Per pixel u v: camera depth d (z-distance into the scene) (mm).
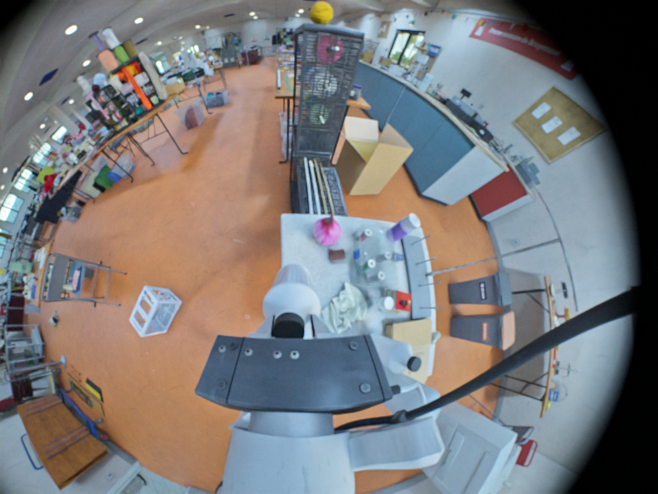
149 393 929
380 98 1103
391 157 719
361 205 1185
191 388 945
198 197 1302
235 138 1500
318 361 78
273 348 90
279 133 1472
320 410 54
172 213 1289
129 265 1211
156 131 1922
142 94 576
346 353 79
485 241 1012
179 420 869
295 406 57
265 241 1156
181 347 1022
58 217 1705
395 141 714
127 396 912
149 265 1188
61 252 1501
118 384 941
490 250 976
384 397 50
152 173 1505
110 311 1122
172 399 920
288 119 826
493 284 469
